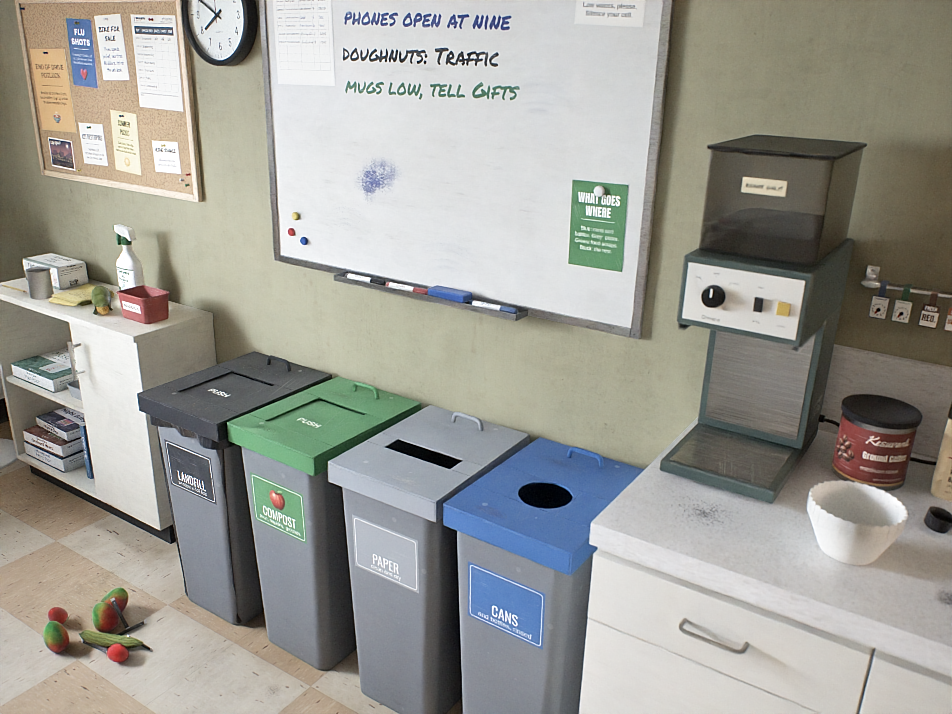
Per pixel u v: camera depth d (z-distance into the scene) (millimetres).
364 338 2440
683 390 1918
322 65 2220
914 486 1524
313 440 2089
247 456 2186
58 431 3153
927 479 1551
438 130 2075
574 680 1900
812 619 1207
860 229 1611
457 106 2024
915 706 1177
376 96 2151
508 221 2037
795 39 1579
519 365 2157
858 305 1653
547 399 2138
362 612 2116
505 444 2097
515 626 1821
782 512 1425
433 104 2061
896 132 1530
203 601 2537
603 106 1818
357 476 1942
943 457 1458
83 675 2272
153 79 2613
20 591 2608
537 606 1763
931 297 1513
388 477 1920
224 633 2451
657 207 1827
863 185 1586
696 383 1895
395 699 2158
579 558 1688
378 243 2290
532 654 1819
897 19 1478
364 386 2358
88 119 2862
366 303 2395
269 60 2321
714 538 1343
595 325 1978
